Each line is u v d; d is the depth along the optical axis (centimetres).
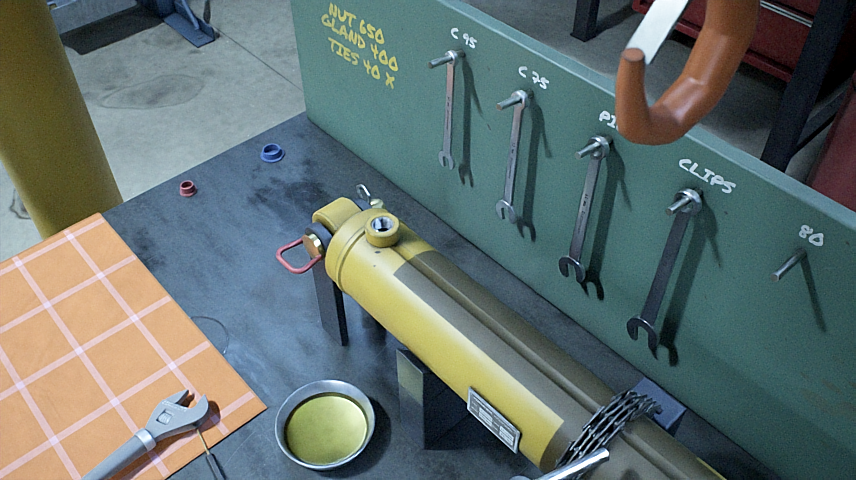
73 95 127.3
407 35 91.9
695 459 60.2
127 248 104.1
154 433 82.2
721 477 59.5
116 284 99.5
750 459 82.0
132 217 108.7
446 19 84.8
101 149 139.3
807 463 76.1
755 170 64.0
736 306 73.0
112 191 143.5
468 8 82.9
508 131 86.4
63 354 91.6
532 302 97.7
